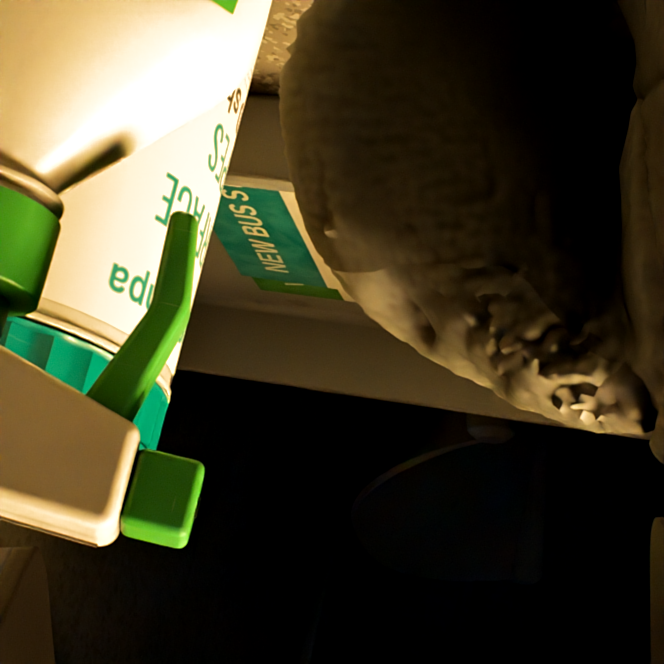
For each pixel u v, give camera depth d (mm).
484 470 1492
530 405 278
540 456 1590
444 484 1391
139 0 361
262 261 803
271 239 774
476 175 273
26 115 360
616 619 2694
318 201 282
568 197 277
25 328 466
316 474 1521
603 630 2691
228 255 822
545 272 271
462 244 272
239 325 879
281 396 1352
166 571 1126
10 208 357
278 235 767
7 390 349
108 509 344
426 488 1345
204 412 1152
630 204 263
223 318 882
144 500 349
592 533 2743
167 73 368
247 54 381
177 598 1161
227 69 378
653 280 260
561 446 2797
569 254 272
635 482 2761
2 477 344
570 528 2751
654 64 256
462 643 2676
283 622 1487
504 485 1545
